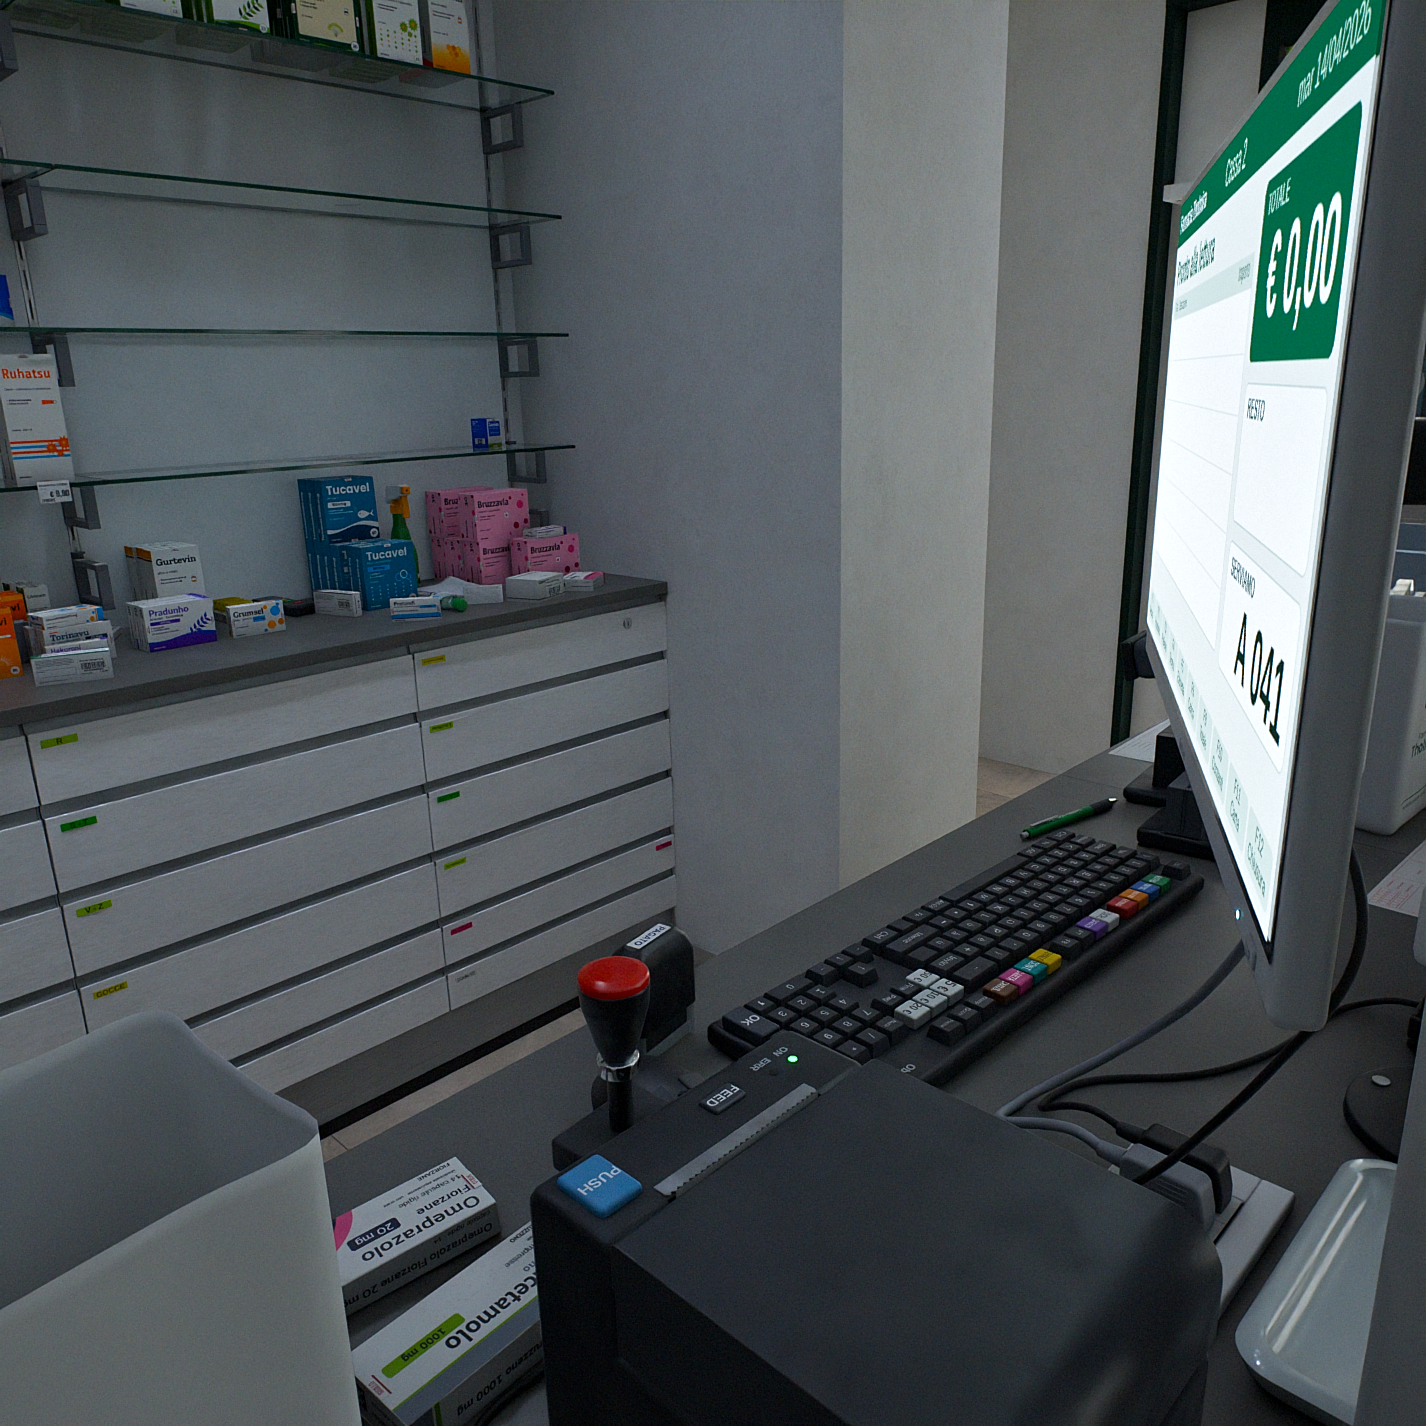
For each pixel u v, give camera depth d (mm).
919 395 2216
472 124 2475
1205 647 547
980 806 3675
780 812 2390
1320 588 333
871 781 2335
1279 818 364
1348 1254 540
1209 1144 632
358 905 2072
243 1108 277
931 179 2121
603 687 2407
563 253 2475
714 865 2576
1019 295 3655
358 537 2306
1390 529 320
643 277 2324
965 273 2254
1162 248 3343
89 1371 218
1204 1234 381
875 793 2354
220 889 1877
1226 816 463
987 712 4089
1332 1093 674
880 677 2292
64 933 1712
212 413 2190
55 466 1823
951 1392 318
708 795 2538
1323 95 359
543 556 2460
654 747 2550
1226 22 3135
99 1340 218
